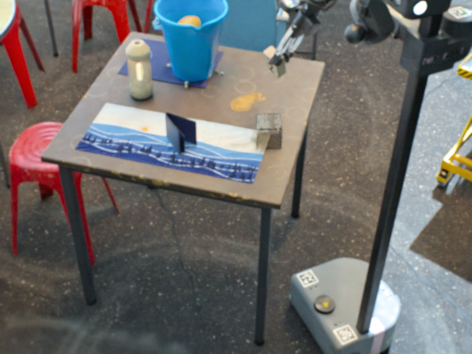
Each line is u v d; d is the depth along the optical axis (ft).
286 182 6.704
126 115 7.428
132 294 8.702
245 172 6.793
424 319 8.506
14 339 8.174
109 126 7.283
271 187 6.647
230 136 7.198
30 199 9.913
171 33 7.415
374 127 11.296
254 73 8.068
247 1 8.944
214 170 6.806
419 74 5.369
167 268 9.024
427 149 10.910
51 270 8.961
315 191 10.152
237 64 8.200
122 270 8.985
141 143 7.088
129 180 6.993
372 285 7.143
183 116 7.440
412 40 5.298
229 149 7.044
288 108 7.582
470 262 9.202
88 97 7.659
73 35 11.926
